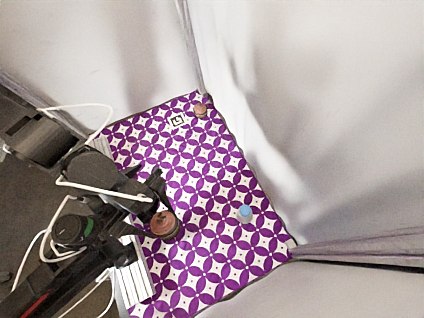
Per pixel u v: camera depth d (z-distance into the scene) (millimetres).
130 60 751
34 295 432
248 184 833
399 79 181
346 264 379
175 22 713
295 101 348
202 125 938
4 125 325
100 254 594
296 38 278
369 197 282
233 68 554
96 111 863
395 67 179
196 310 675
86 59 687
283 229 767
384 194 256
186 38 743
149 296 670
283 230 765
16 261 1411
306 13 245
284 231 764
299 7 250
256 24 351
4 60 594
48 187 1604
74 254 417
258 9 328
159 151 893
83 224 421
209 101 987
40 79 671
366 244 275
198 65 862
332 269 377
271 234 761
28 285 439
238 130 787
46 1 540
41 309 504
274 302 377
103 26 631
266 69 396
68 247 430
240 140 840
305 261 625
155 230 438
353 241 321
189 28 719
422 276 207
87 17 597
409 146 201
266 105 468
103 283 1351
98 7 591
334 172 338
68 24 593
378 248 255
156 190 426
